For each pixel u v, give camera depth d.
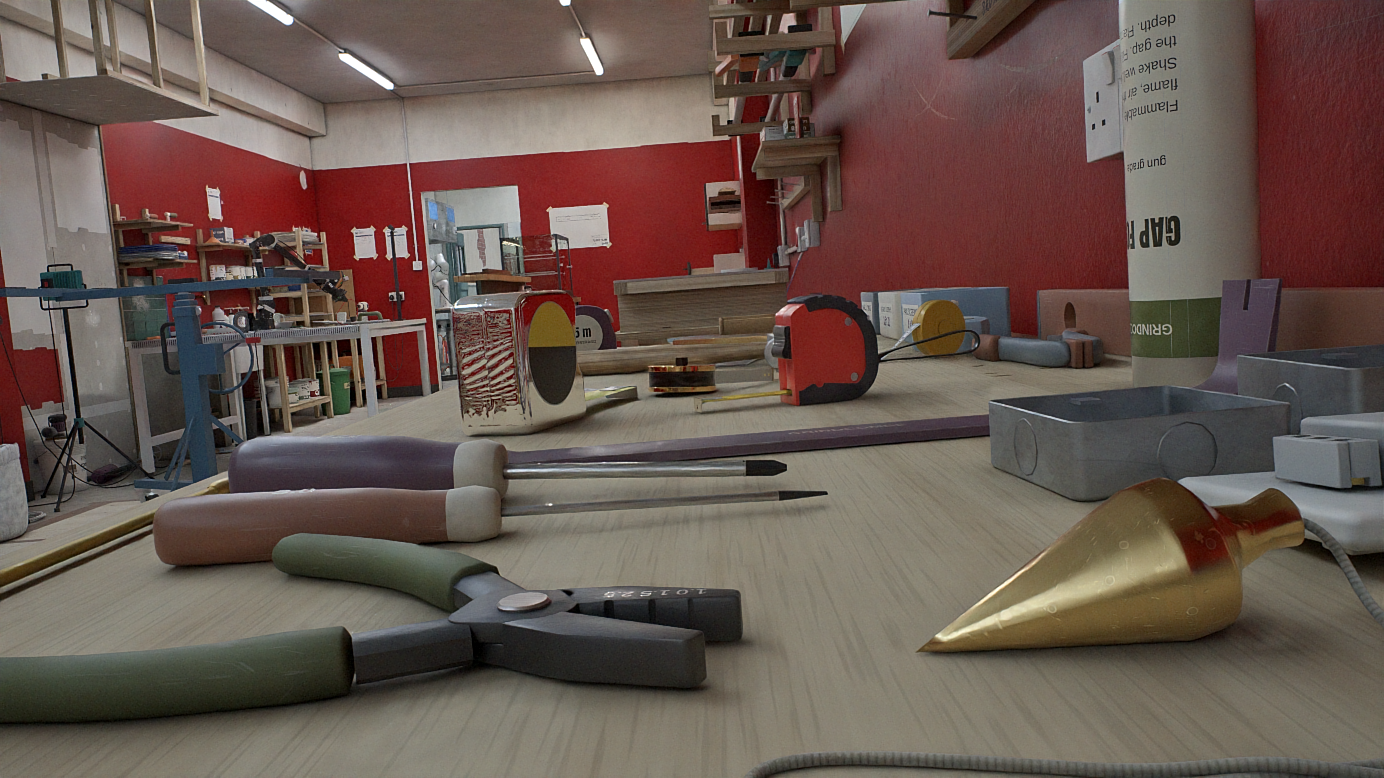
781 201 4.569
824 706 0.181
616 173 10.730
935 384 0.696
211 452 4.798
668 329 2.734
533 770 0.165
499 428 0.588
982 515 0.314
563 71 10.029
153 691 0.194
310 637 0.201
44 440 5.946
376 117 10.716
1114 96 0.823
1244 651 0.192
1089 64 0.869
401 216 10.801
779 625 0.226
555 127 10.698
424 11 7.684
